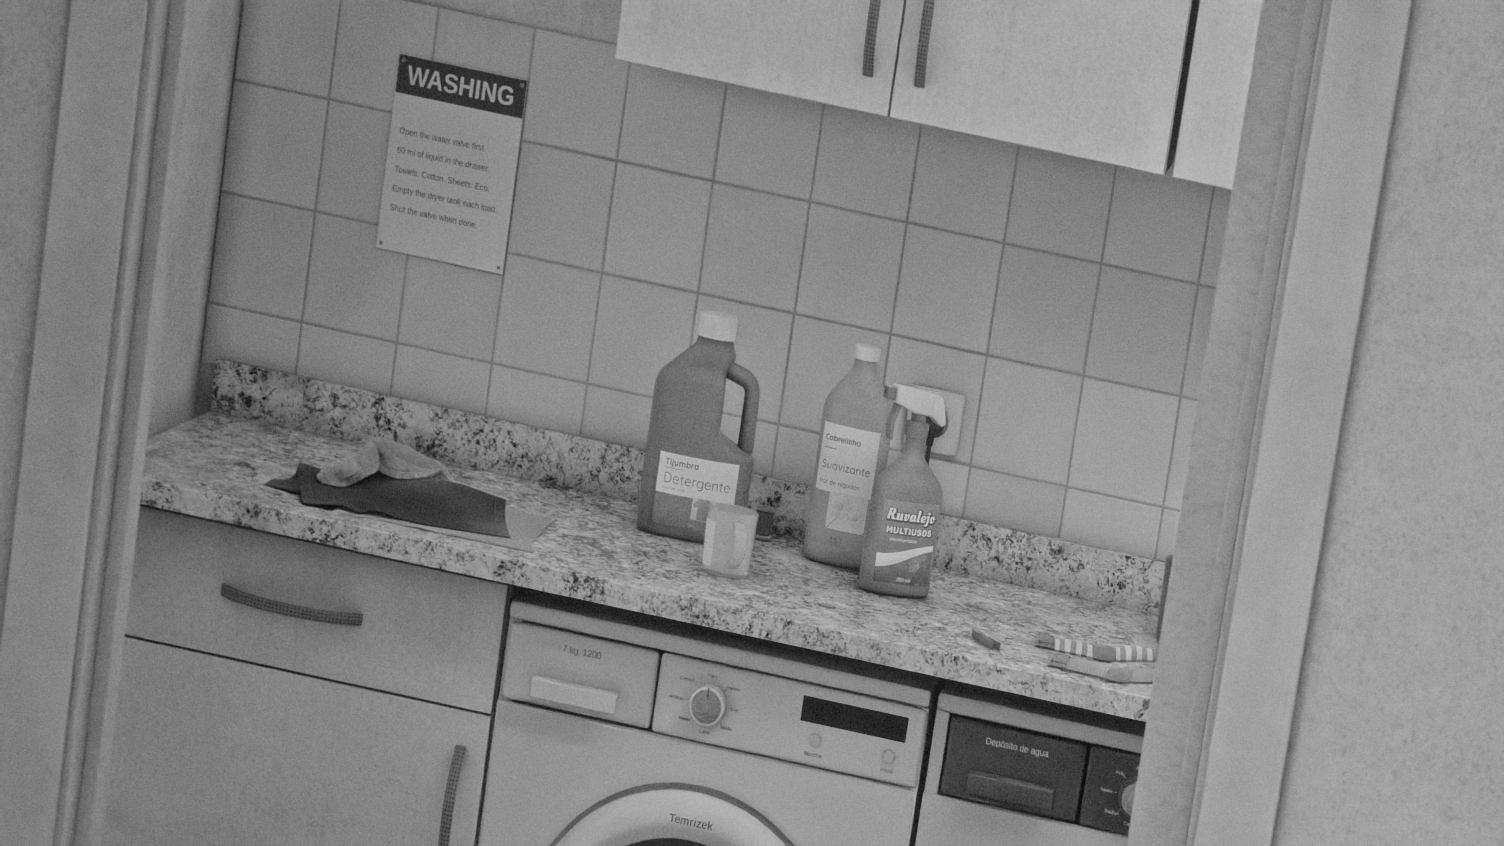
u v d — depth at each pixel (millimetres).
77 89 2825
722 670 5389
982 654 5348
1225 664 2833
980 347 5880
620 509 5850
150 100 2840
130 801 5482
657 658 5394
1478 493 2810
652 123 5861
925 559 5631
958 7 5465
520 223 5899
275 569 5414
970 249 5857
